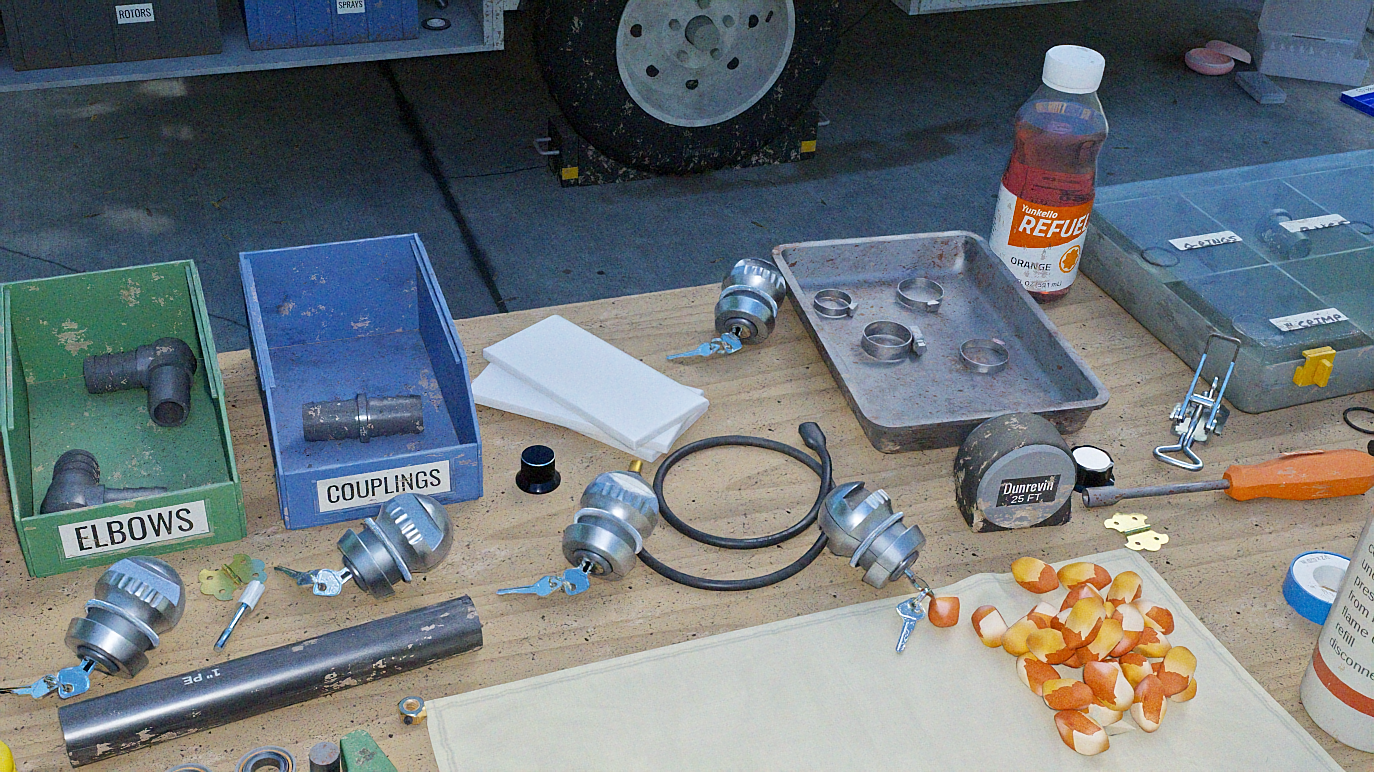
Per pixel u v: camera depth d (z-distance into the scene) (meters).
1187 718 0.843
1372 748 0.823
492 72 3.364
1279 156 3.223
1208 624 0.909
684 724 0.819
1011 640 0.861
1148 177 3.104
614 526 0.891
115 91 3.175
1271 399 1.088
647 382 1.046
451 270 2.645
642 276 2.663
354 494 0.930
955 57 3.585
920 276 1.228
